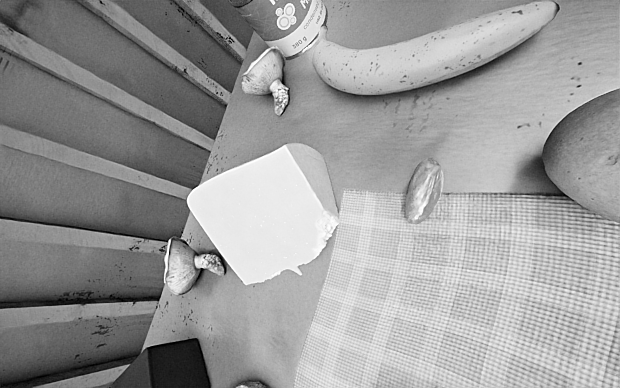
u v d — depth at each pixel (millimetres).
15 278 338
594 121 103
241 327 230
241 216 209
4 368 343
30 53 307
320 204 182
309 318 195
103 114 384
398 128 197
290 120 271
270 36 274
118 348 442
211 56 503
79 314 374
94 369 406
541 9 144
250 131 307
